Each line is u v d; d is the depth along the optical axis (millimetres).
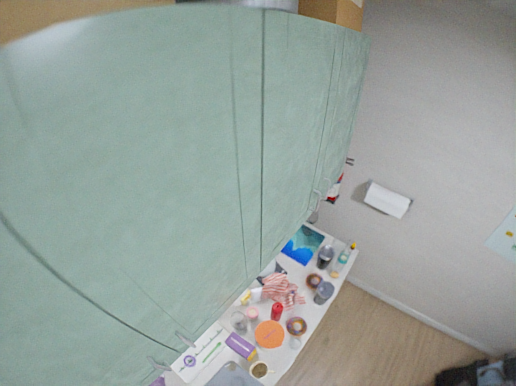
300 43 325
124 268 237
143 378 370
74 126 134
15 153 96
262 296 1103
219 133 282
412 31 721
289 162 503
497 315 988
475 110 708
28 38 70
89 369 222
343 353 1519
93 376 233
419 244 1329
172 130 221
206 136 266
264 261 665
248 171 376
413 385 1172
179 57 182
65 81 110
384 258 1623
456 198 996
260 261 646
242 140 325
